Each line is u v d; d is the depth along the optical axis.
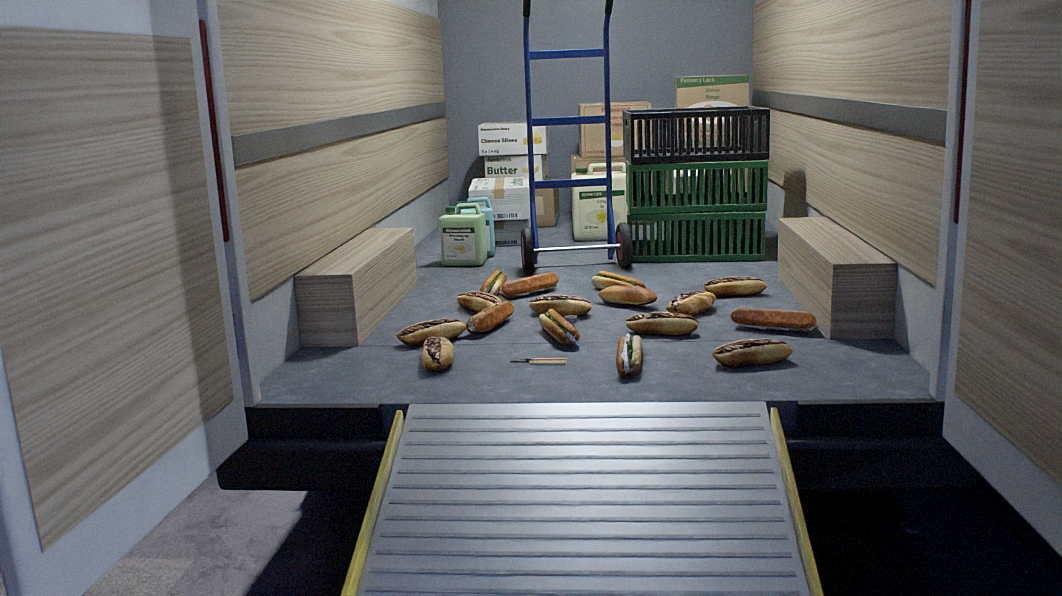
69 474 1.561
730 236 3.867
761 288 3.276
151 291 1.842
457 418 2.263
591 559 1.844
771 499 1.951
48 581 1.501
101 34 1.667
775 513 1.915
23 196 1.450
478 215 3.978
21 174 1.445
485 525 1.946
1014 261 1.732
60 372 1.542
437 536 1.926
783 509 1.923
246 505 2.998
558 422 2.225
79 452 1.592
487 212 4.145
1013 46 1.701
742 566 1.800
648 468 2.063
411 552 1.892
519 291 3.387
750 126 3.778
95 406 1.643
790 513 1.912
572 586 1.788
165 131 1.901
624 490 2.008
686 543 1.863
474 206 3.995
